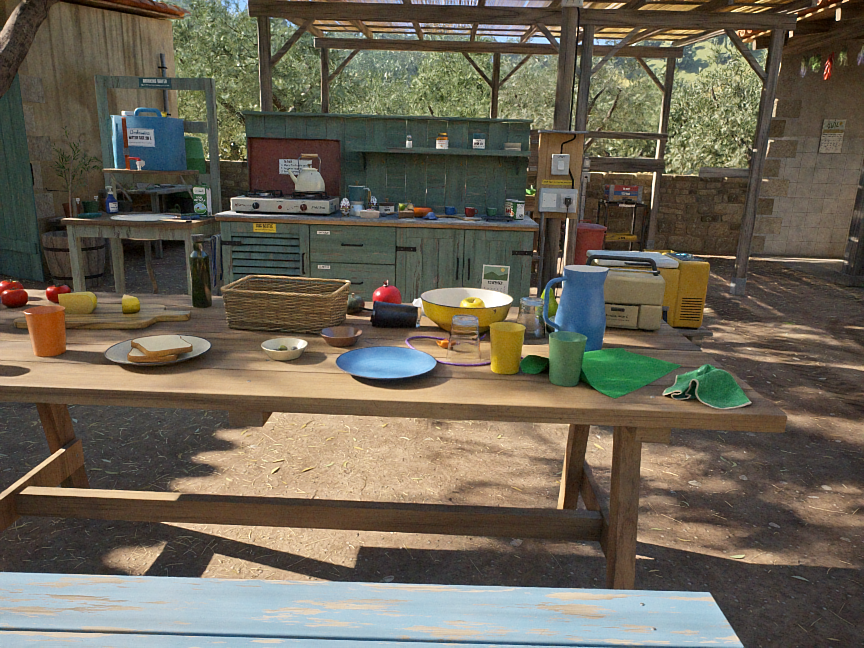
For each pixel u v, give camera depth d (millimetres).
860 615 1767
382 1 6138
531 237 3483
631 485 1393
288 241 3538
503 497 2323
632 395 1268
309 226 3527
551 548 2027
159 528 2071
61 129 6211
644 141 25598
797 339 4578
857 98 8332
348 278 3573
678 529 2154
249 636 1025
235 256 3563
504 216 3677
